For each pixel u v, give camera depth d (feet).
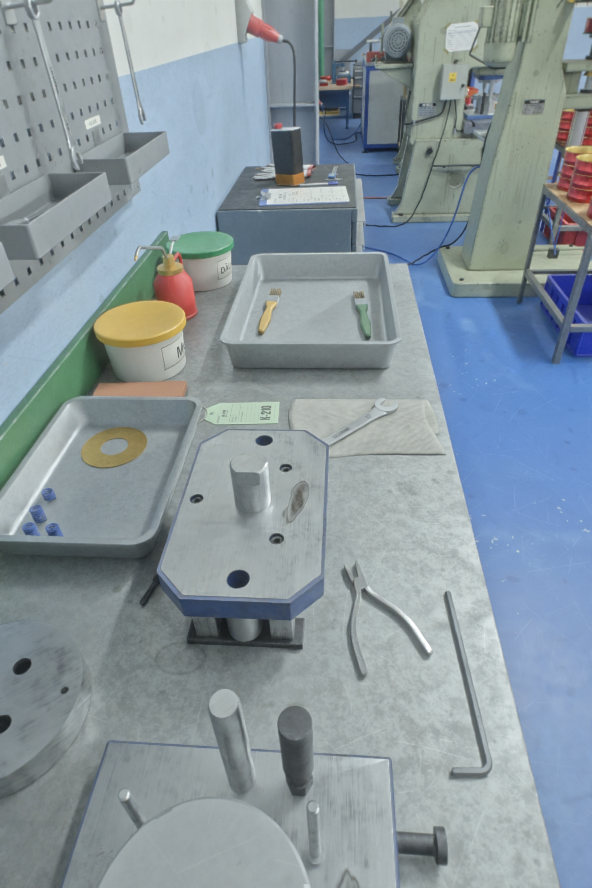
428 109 13.321
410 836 1.331
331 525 2.241
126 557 2.125
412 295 4.003
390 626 1.864
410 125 13.654
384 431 2.711
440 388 8.244
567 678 4.644
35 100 2.509
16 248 1.993
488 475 6.682
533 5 8.215
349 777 1.413
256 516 1.890
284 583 1.663
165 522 2.291
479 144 13.550
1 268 1.792
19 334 2.533
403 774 1.503
